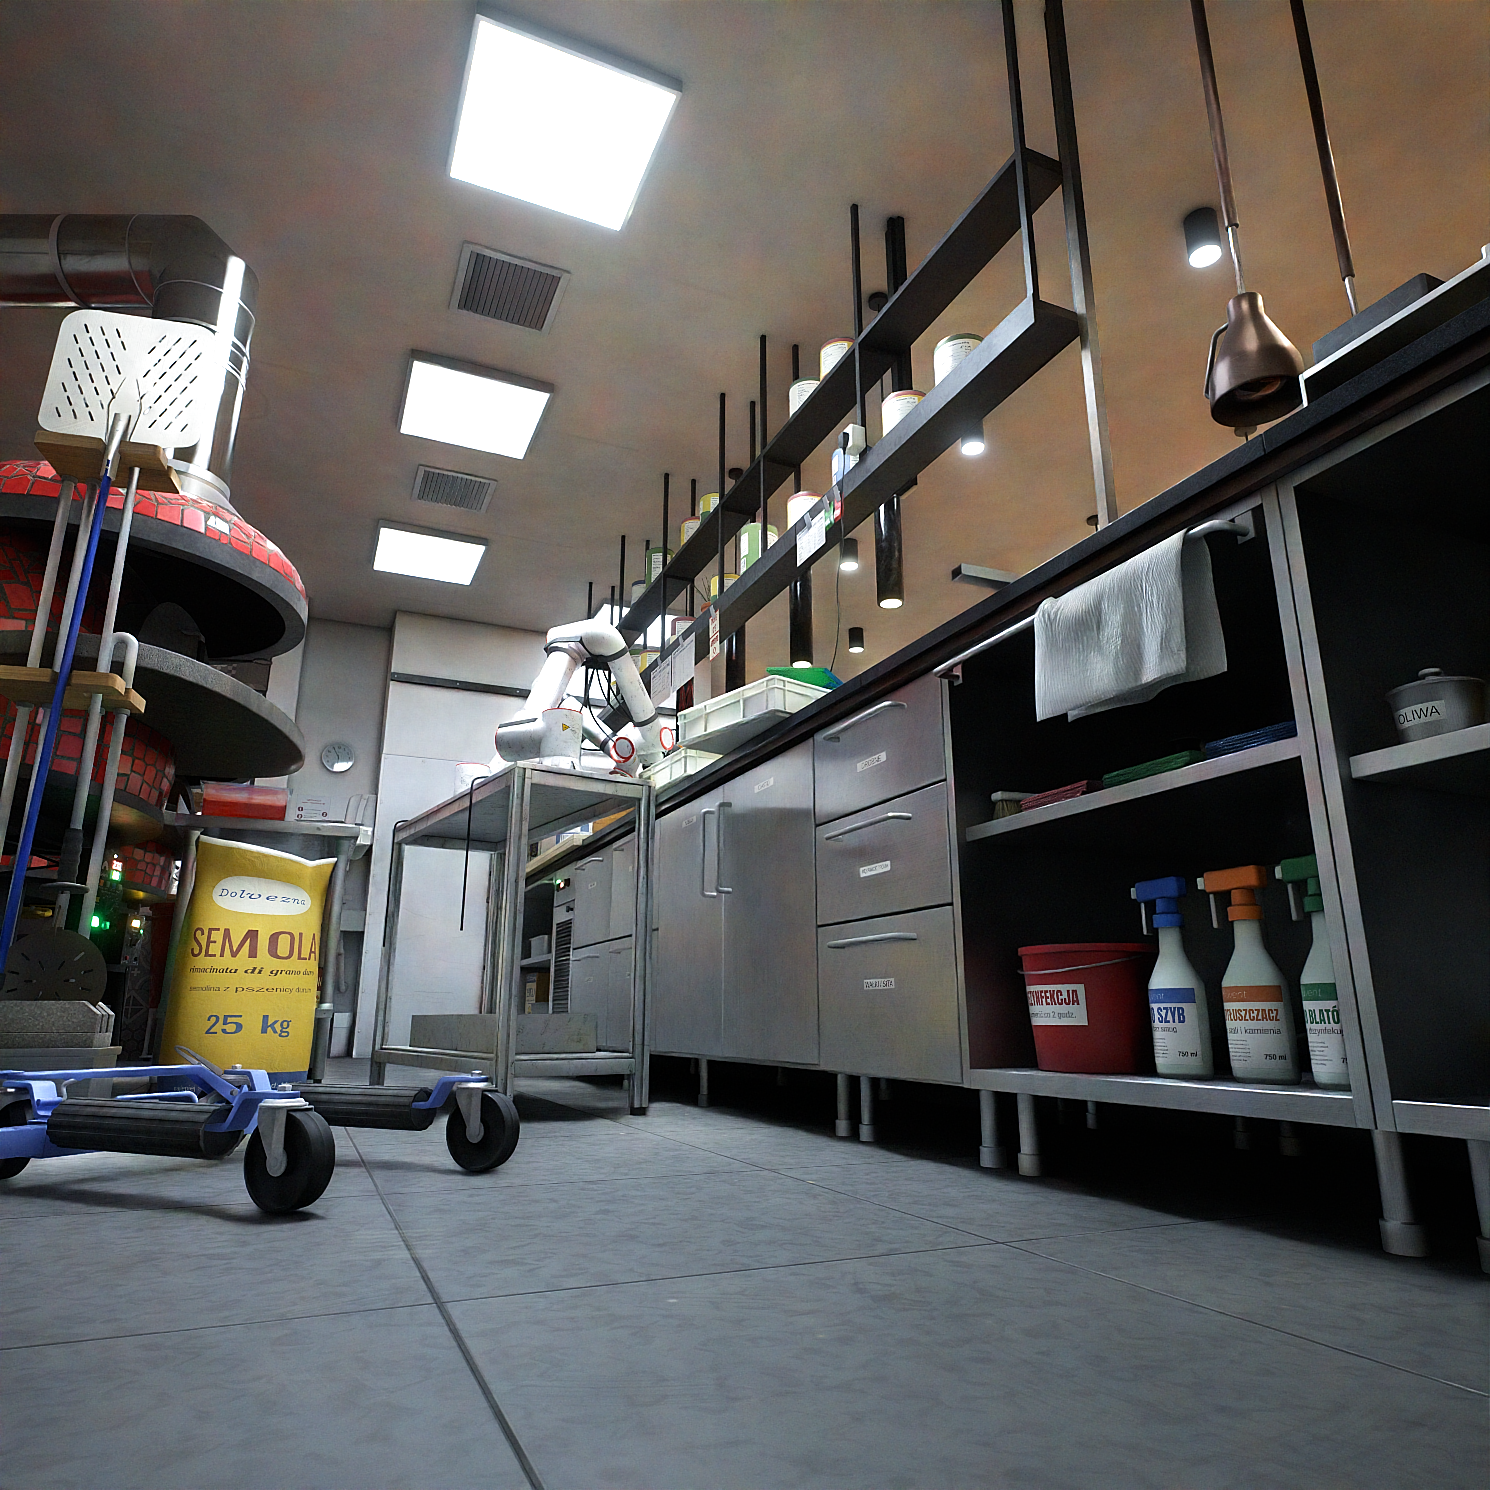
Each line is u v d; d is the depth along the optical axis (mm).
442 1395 653
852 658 7928
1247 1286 921
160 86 3066
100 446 2205
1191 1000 1351
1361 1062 1035
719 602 4282
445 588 6645
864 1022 1930
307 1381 678
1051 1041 1536
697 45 2935
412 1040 3184
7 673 2018
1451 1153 1636
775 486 4253
